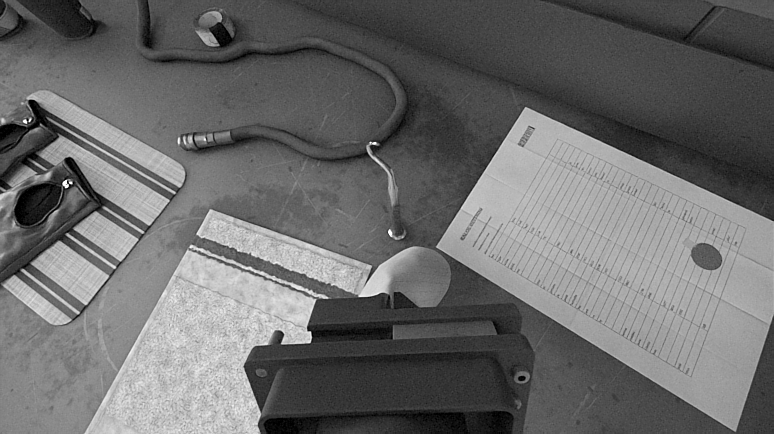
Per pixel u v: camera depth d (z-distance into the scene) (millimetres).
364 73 480
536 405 327
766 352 327
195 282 389
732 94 328
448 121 442
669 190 389
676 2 331
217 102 482
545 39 377
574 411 323
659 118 390
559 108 437
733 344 332
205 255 400
